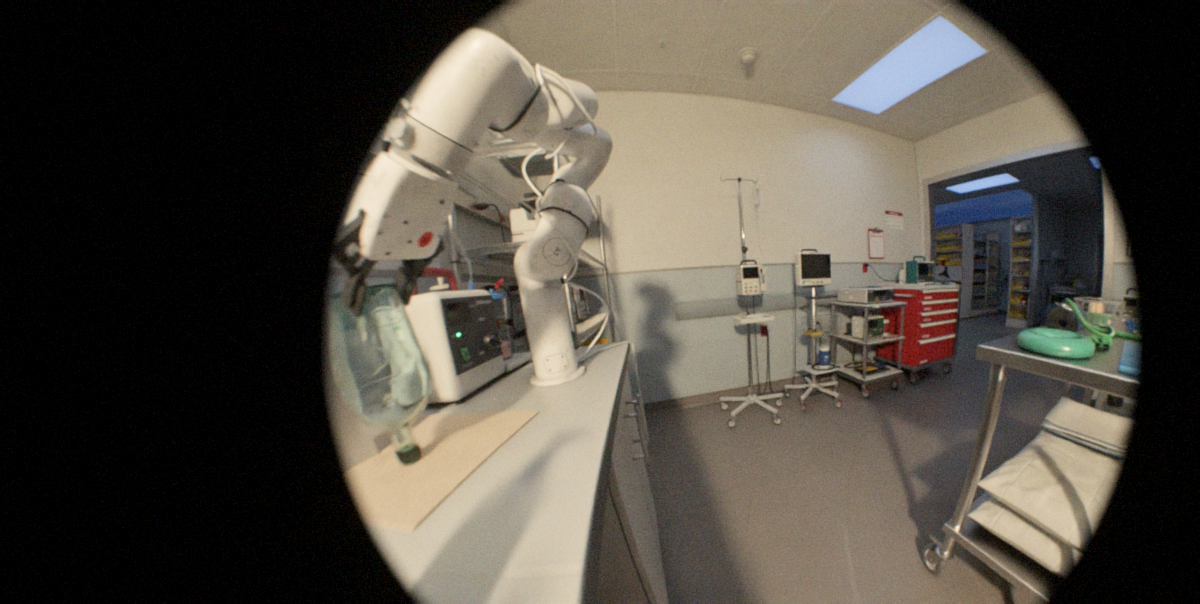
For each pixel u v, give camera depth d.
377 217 0.153
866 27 1.219
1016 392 2.059
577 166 0.539
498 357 0.584
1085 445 0.725
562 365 0.563
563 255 0.482
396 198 0.161
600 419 0.385
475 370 0.490
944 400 2.150
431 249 0.239
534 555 0.161
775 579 0.896
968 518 0.733
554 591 0.136
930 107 2.008
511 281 1.366
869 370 2.499
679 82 1.810
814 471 1.511
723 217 2.277
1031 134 1.571
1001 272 6.406
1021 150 1.705
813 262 2.160
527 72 0.281
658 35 1.300
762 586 0.872
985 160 2.056
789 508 1.256
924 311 2.414
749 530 1.145
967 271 5.748
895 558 0.898
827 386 2.738
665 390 2.406
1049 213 4.038
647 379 2.338
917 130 2.467
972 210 5.650
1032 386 2.109
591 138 0.512
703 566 0.972
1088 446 0.713
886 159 2.677
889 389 2.516
